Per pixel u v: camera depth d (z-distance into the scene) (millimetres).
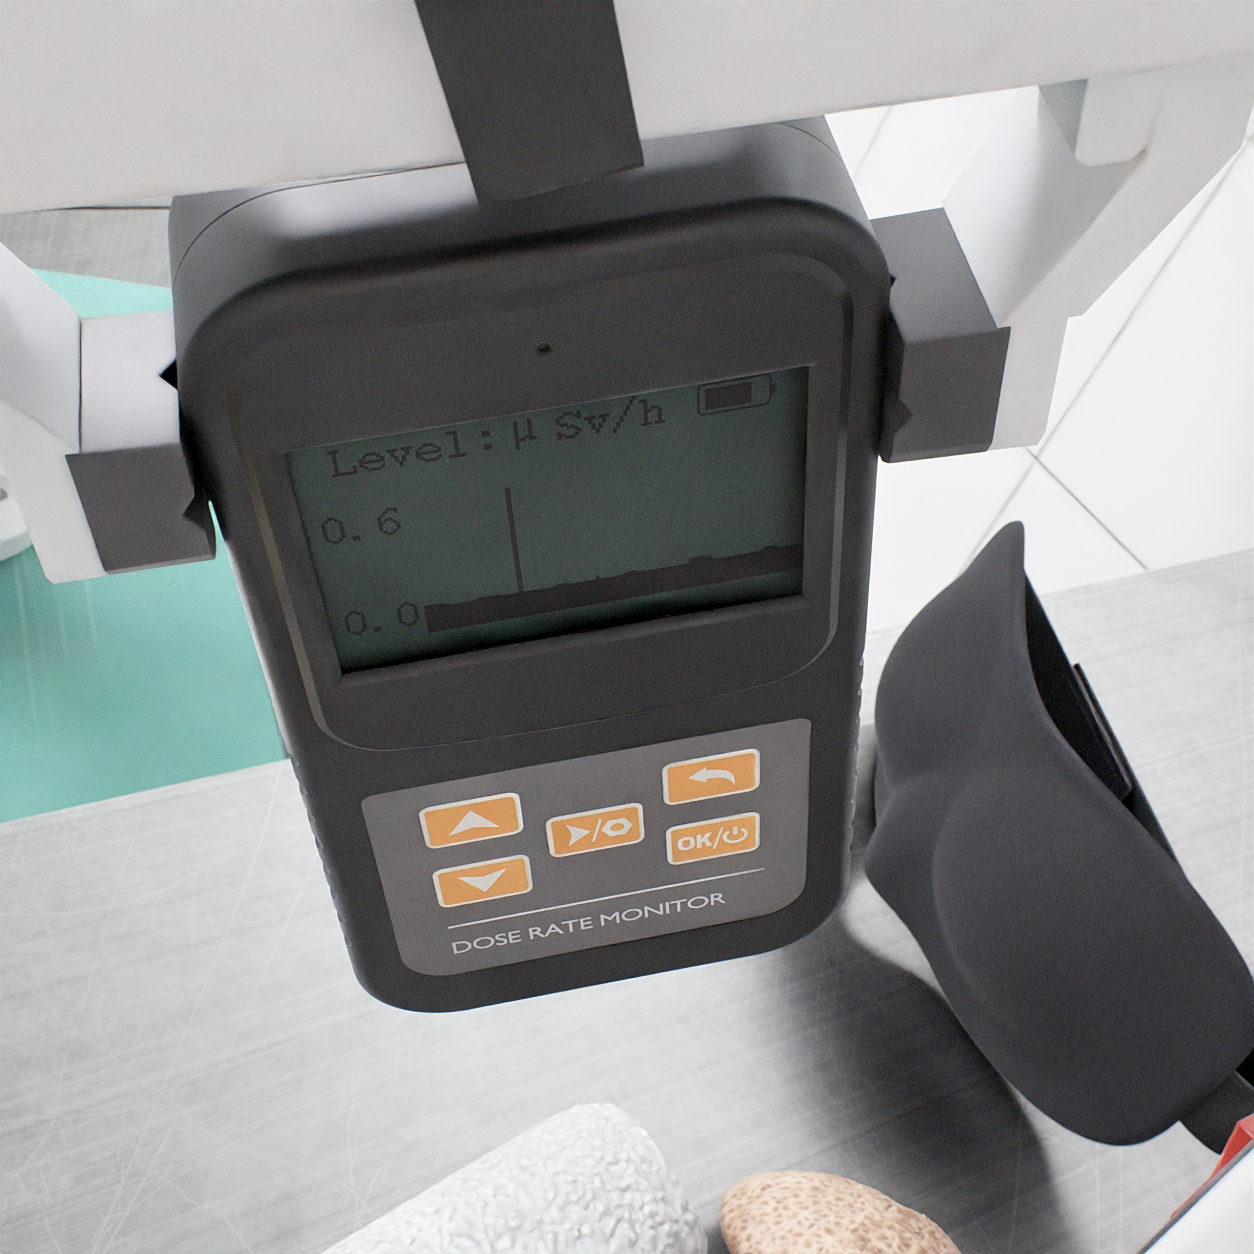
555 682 201
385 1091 488
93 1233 435
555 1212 420
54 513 170
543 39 129
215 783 541
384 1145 477
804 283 167
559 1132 440
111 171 136
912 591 1155
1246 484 977
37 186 136
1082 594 777
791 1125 528
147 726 681
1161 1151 572
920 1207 524
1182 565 822
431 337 164
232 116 133
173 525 173
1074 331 1041
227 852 525
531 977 245
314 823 214
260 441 169
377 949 234
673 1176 440
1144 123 156
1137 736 719
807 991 566
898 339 174
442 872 224
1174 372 999
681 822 226
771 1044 546
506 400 171
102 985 481
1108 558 1046
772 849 234
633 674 203
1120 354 1022
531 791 216
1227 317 972
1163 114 156
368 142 137
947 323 173
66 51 128
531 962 243
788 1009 558
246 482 174
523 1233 413
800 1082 540
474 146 137
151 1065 470
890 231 182
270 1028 489
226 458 171
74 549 174
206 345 162
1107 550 1046
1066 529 1064
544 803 218
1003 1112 560
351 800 211
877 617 1180
